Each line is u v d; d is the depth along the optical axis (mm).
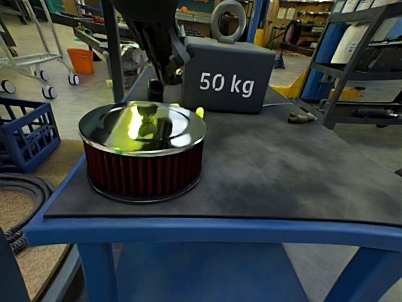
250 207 287
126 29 3242
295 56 7916
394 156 1834
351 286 430
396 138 2155
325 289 842
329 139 503
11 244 597
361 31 2293
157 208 269
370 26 1497
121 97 994
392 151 1910
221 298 607
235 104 573
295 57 7642
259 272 680
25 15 6813
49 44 4332
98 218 256
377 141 2066
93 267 334
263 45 9690
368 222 293
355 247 1019
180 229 260
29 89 2252
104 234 253
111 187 269
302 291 652
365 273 403
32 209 682
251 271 680
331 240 290
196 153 289
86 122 276
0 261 363
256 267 693
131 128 274
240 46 551
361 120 1818
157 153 237
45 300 545
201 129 296
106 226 249
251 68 530
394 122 1852
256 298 618
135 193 266
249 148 428
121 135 256
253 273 675
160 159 245
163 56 297
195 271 660
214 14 554
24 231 240
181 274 649
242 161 383
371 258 391
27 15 6247
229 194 305
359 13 1598
